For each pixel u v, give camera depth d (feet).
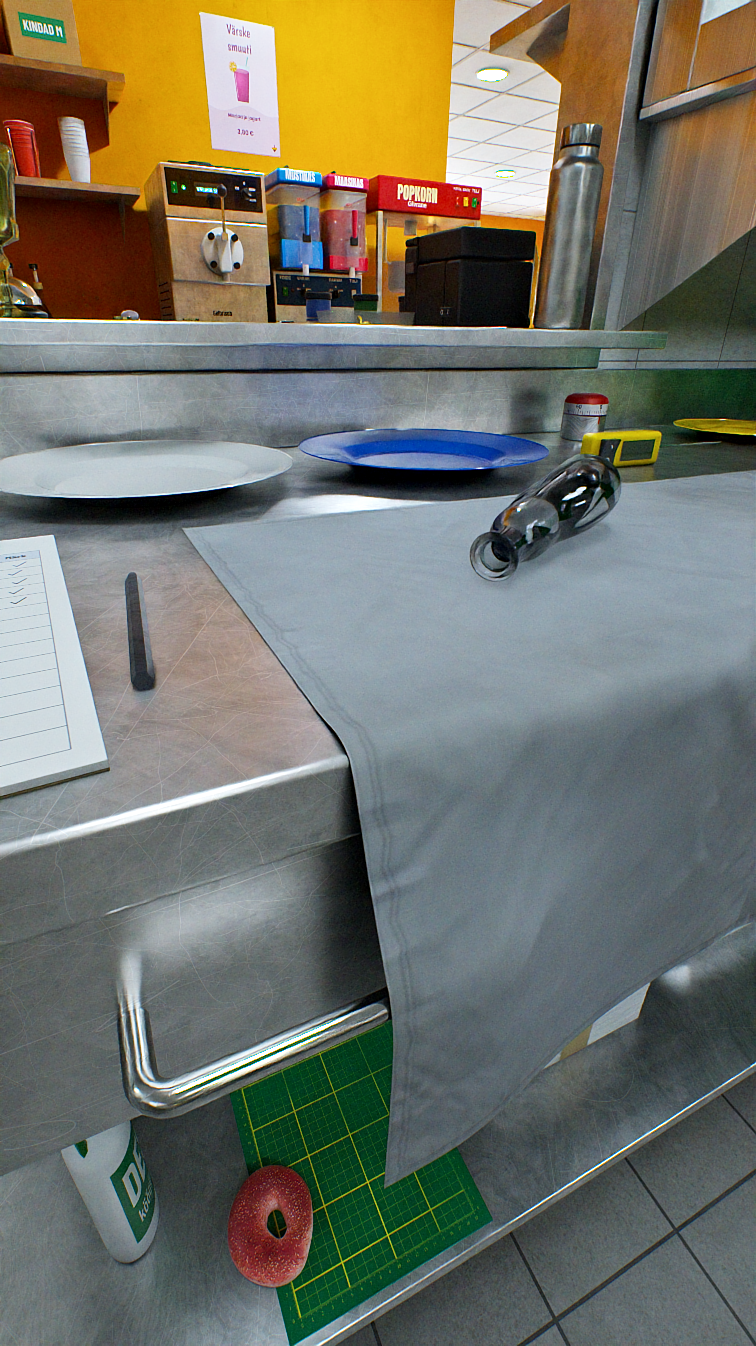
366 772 0.731
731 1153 2.919
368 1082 2.478
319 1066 2.530
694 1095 2.459
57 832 0.612
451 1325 2.396
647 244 2.979
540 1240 2.628
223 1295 1.926
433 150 9.735
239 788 0.679
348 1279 1.957
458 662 0.932
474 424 3.000
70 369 2.313
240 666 0.918
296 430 2.651
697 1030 2.692
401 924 0.782
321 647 0.971
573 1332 2.383
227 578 1.237
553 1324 2.402
